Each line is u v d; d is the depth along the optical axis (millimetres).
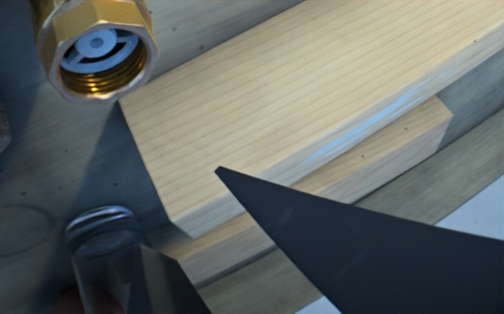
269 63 291
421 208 673
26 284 349
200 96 278
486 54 322
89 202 328
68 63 159
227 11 289
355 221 58
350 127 272
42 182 285
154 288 69
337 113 267
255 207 69
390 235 54
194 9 273
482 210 694
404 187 696
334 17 312
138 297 66
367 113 272
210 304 562
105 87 163
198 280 448
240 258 467
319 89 278
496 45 323
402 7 315
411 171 715
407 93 285
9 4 200
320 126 263
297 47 298
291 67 289
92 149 295
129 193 350
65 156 283
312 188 458
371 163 487
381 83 279
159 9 258
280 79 284
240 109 271
